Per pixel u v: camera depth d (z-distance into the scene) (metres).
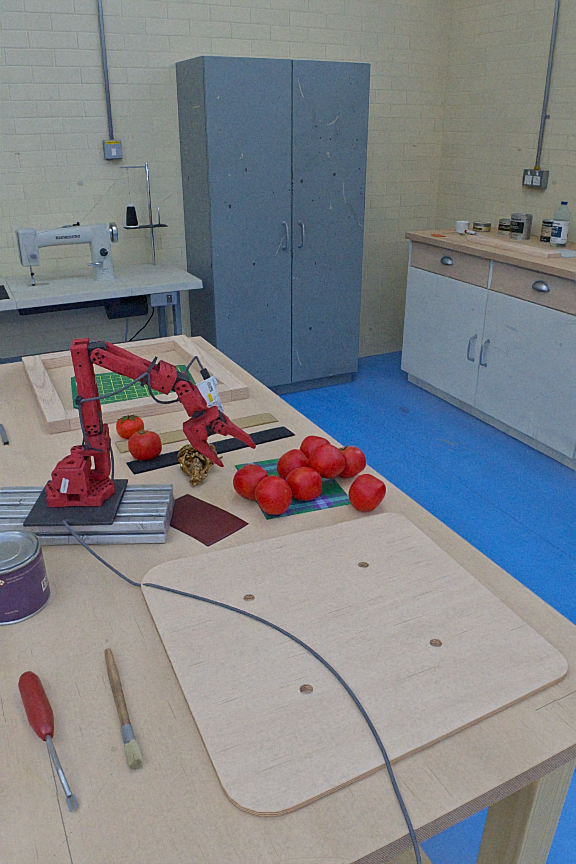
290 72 3.160
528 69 3.452
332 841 0.601
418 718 0.719
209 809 0.630
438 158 4.202
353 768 0.662
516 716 0.731
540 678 0.770
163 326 3.620
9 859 0.581
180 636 0.837
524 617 0.881
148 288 3.103
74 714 0.733
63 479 1.015
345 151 3.445
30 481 1.218
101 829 0.610
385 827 0.613
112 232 3.158
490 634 0.839
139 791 0.647
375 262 4.287
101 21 3.058
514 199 3.727
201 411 1.074
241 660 0.799
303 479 1.121
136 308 3.414
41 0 2.941
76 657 0.814
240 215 3.324
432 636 0.837
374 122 3.911
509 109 3.625
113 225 3.157
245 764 0.666
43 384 1.589
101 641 0.840
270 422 1.456
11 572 0.839
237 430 1.100
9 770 0.666
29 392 1.623
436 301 3.624
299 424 1.450
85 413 1.016
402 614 0.875
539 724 0.720
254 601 0.899
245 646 0.821
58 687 0.769
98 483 1.085
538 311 2.986
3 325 3.412
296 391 3.938
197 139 3.219
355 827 0.613
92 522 1.007
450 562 0.979
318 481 1.134
